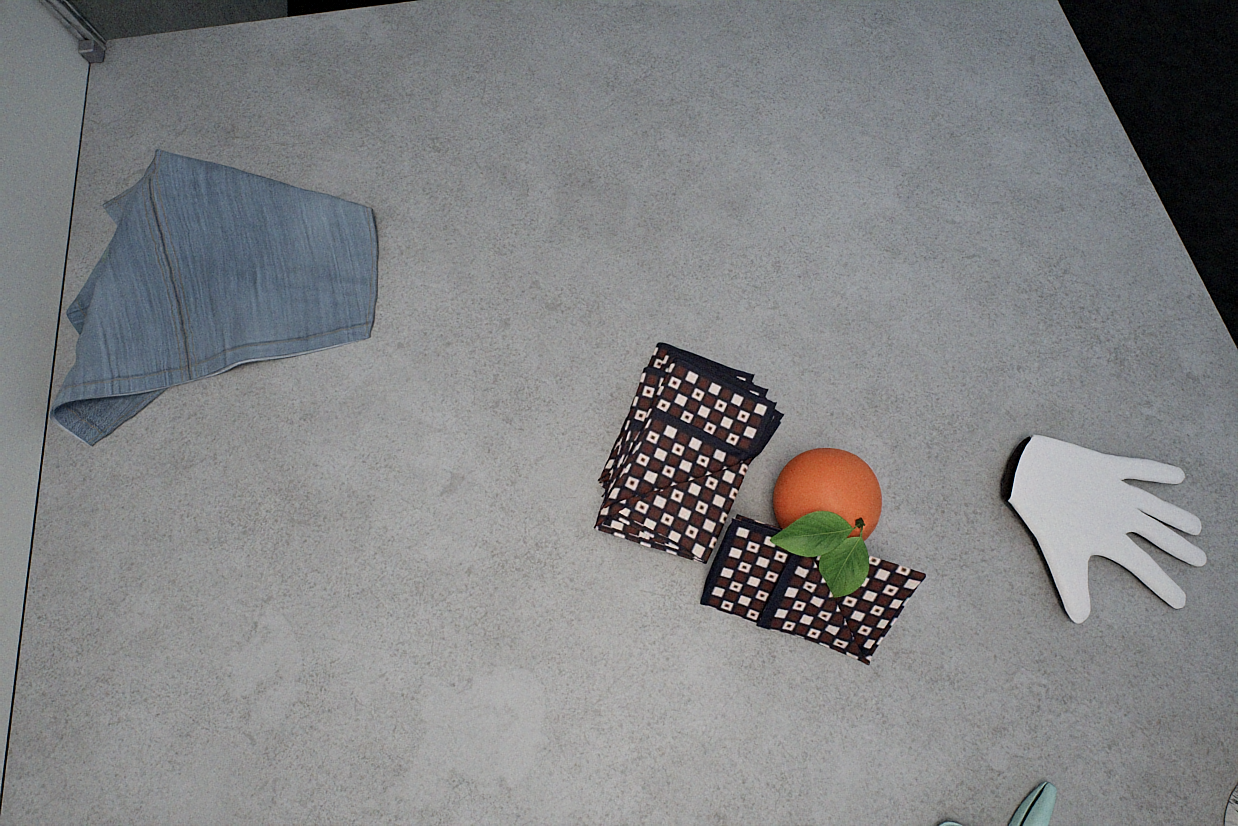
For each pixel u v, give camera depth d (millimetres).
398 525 581
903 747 524
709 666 543
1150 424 611
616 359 633
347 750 523
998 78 744
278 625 554
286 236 665
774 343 638
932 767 519
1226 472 596
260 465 599
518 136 719
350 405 618
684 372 567
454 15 776
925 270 664
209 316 634
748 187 697
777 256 669
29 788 515
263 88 741
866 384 624
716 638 550
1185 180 1588
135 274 630
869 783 515
